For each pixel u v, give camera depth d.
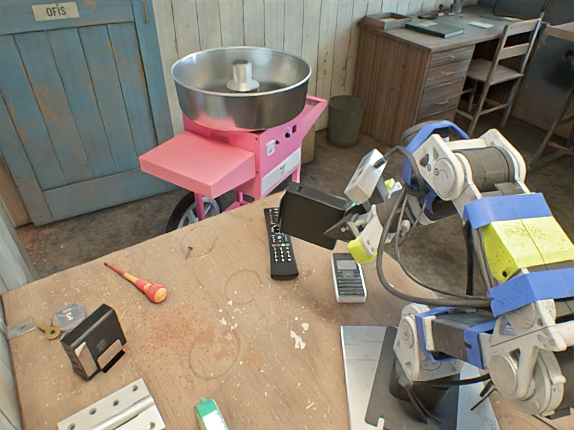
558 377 0.349
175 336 0.727
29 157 2.032
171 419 0.614
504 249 0.371
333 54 2.897
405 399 0.623
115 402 0.629
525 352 0.352
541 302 0.332
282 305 0.788
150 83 2.107
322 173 2.742
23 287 0.805
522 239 0.374
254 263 0.873
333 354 0.708
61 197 2.212
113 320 0.659
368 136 3.167
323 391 0.655
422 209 0.483
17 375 0.662
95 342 0.638
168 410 0.625
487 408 0.629
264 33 2.515
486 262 0.379
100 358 0.653
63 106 1.979
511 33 2.739
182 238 0.929
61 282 0.818
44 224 2.269
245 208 1.020
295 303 0.792
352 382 0.658
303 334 0.738
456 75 2.747
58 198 2.207
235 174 1.441
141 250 0.895
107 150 2.204
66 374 0.666
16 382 0.654
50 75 1.880
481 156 0.425
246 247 0.911
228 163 1.446
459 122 3.402
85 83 1.970
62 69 1.890
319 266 0.871
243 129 1.430
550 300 0.334
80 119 2.050
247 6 2.361
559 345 0.317
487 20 3.014
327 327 0.751
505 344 0.376
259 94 1.347
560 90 3.145
